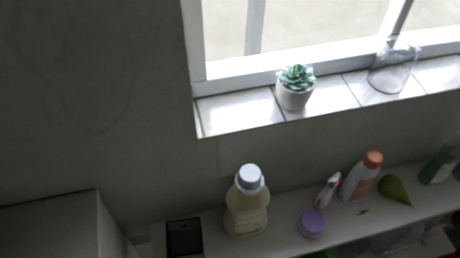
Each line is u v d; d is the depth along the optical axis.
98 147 0.547
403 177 0.902
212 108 0.644
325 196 0.766
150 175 0.650
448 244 1.188
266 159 0.719
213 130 0.610
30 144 0.501
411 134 0.804
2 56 0.378
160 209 0.770
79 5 0.357
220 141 0.622
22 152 0.509
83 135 0.516
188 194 0.749
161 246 0.777
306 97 0.608
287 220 0.821
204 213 0.829
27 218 0.587
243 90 0.677
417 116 0.742
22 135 0.482
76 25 0.374
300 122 0.641
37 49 0.383
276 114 0.636
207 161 0.664
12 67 0.392
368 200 0.858
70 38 0.384
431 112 0.746
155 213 0.779
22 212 0.594
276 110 0.643
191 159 0.643
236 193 0.646
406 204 0.846
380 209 0.843
